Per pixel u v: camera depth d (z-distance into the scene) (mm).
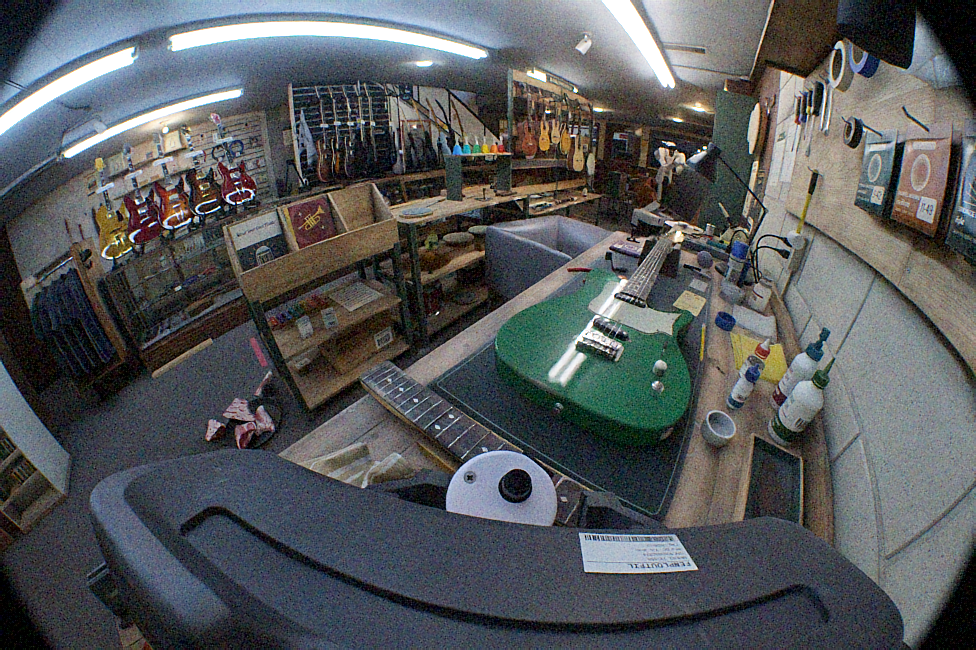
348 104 2349
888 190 123
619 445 358
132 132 1192
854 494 144
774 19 232
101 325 1139
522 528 70
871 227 196
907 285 116
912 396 97
